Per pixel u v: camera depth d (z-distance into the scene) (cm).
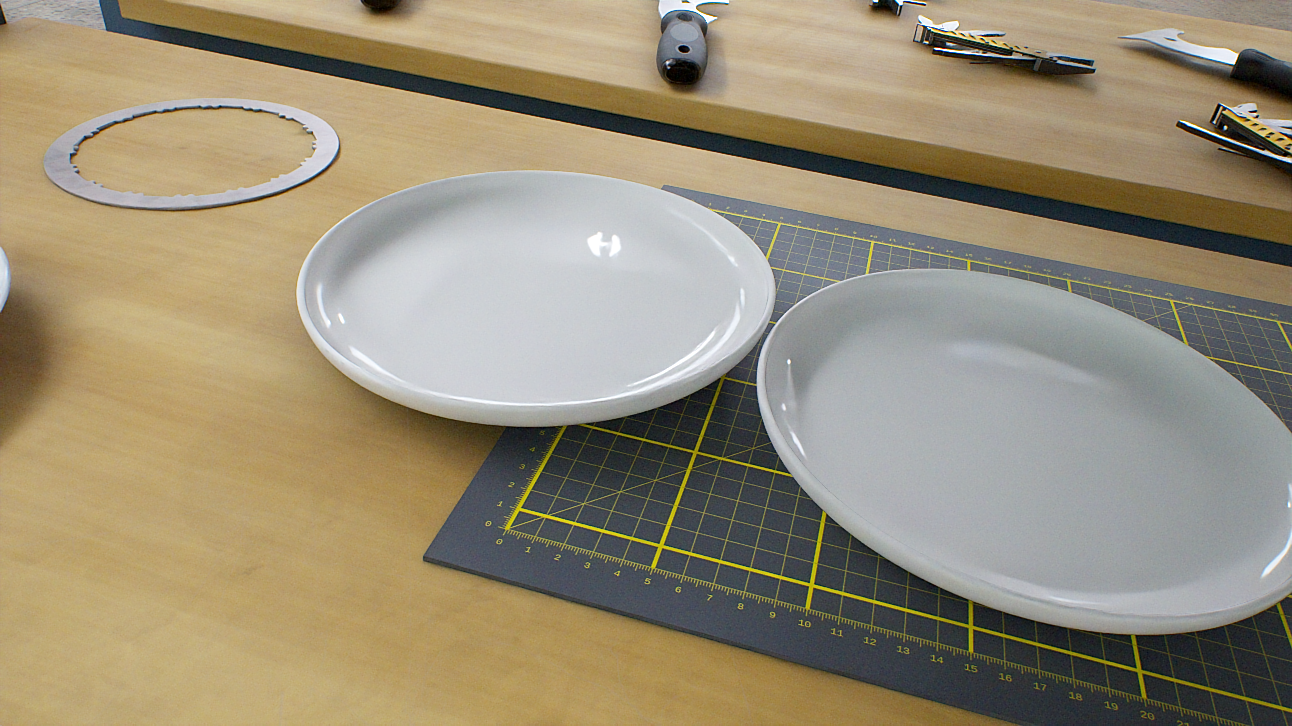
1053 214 64.7
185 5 73.8
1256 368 42.9
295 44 72.8
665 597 29.2
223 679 25.9
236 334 38.9
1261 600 27.8
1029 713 26.9
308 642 27.1
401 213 45.3
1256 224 59.4
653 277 43.2
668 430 35.8
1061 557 30.8
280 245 45.0
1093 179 60.8
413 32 72.5
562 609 28.8
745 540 31.5
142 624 27.1
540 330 39.1
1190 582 30.3
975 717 26.9
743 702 26.7
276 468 32.7
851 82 71.5
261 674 26.1
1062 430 36.4
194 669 26.1
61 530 29.7
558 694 26.4
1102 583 30.0
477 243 44.9
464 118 59.5
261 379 36.6
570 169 54.7
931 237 50.9
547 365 37.1
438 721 25.4
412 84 73.9
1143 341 40.5
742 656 28.0
